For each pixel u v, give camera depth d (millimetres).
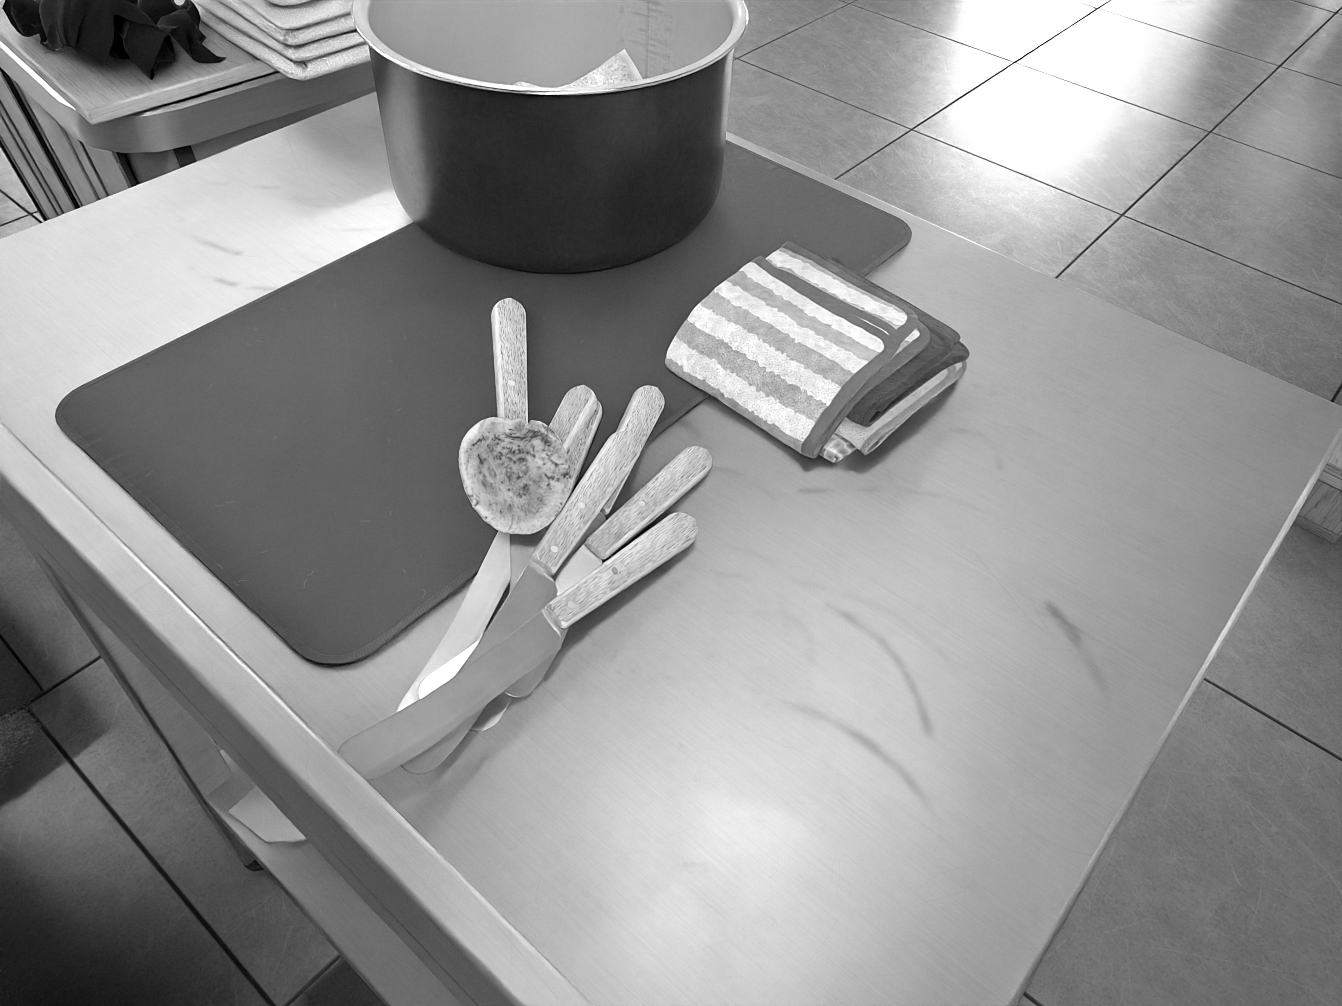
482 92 581
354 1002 1152
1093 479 582
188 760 1029
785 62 2913
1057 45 3086
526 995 322
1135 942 1240
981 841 428
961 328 675
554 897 403
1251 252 2332
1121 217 2413
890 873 417
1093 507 566
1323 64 3082
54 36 875
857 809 435
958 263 728
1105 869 1302
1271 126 2778
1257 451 605
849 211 764
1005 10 3258
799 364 584
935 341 617
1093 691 482
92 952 1176
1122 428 613
